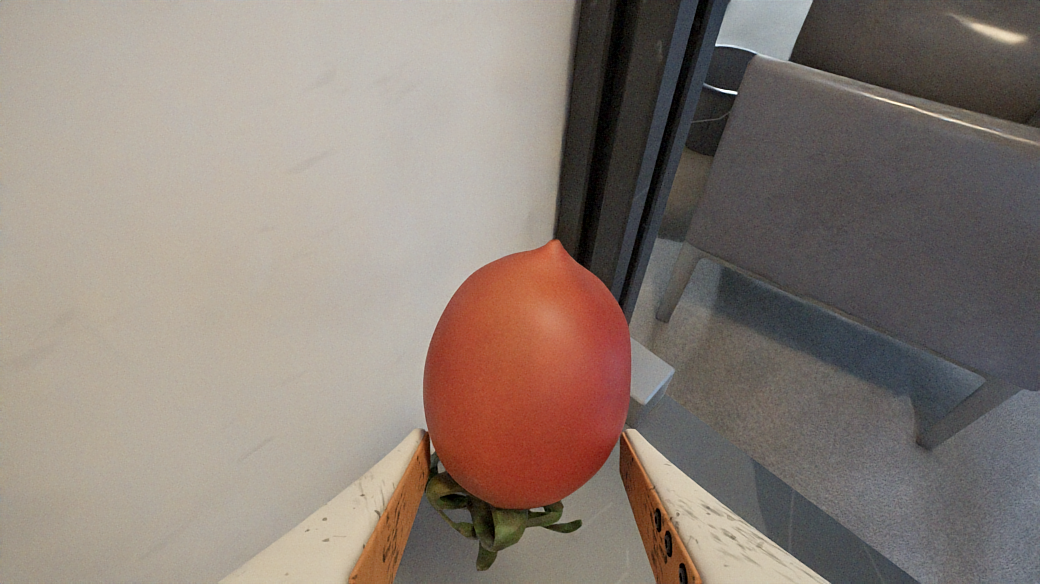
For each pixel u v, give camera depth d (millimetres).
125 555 191
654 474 124
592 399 122
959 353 1018
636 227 265
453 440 127
